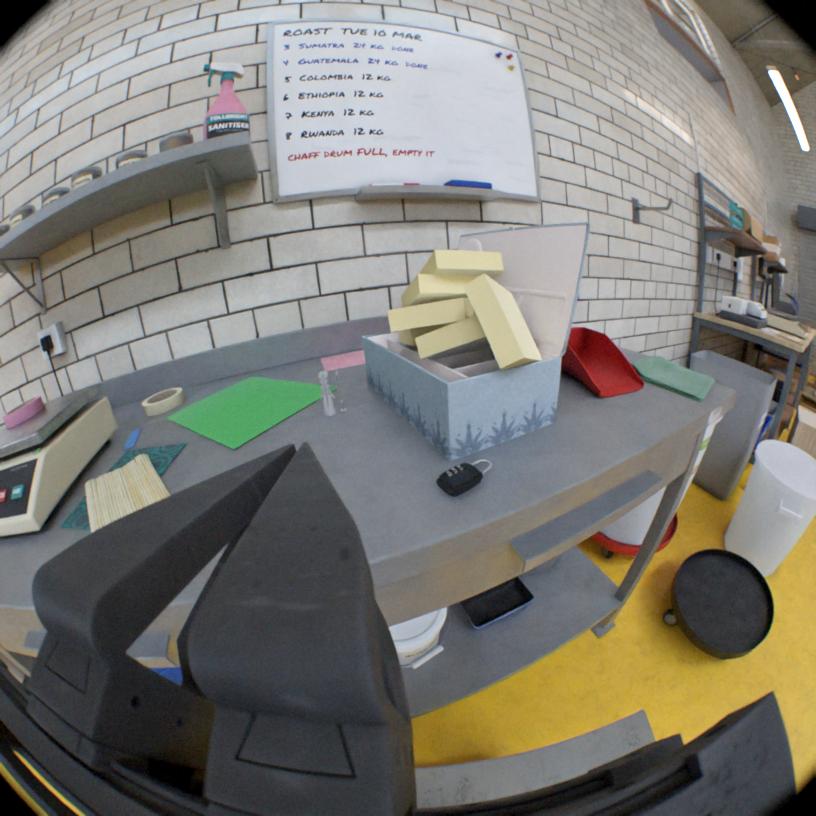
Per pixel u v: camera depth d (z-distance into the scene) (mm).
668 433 359
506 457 360
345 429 456
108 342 632
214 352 735
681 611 702
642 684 629
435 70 609
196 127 506
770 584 693
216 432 477
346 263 795
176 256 632
